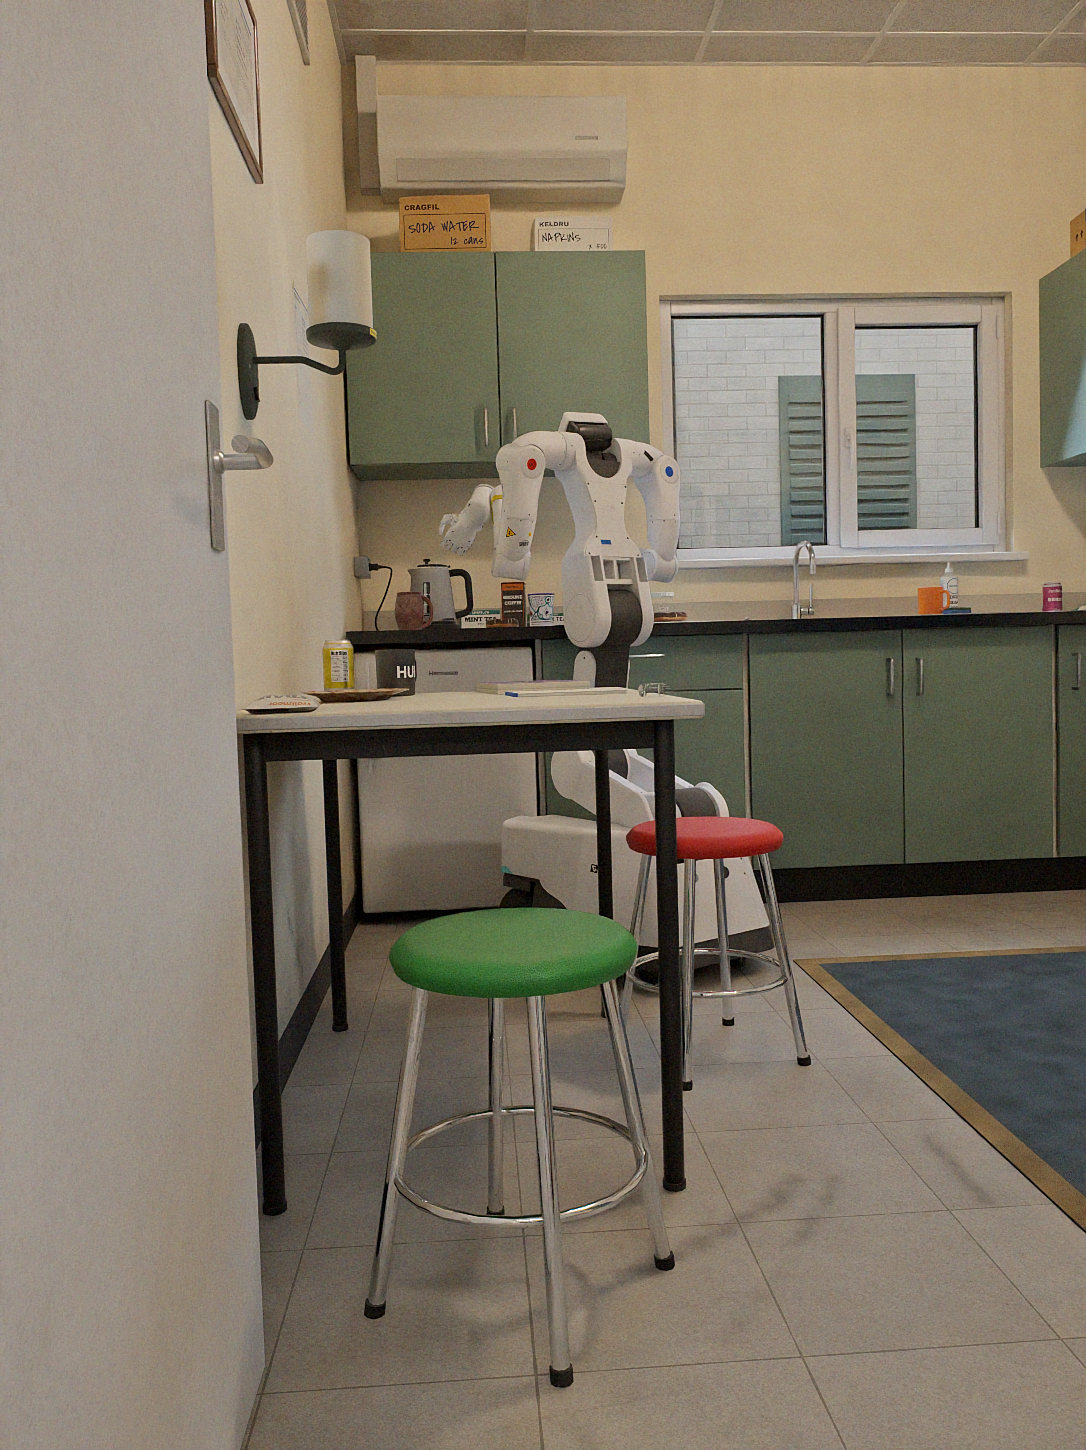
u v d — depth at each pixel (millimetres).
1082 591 4140
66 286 747
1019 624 3491
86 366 781
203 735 1082
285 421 2430
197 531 1085
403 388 3623
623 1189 1319
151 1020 882
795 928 3255
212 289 1186
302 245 2784
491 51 3826
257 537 2063
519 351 3640
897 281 4037
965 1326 1321
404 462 3636
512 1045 2334
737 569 4055
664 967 1660
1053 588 3975
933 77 4006
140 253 922
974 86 4017
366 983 2823
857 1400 1196
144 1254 845
